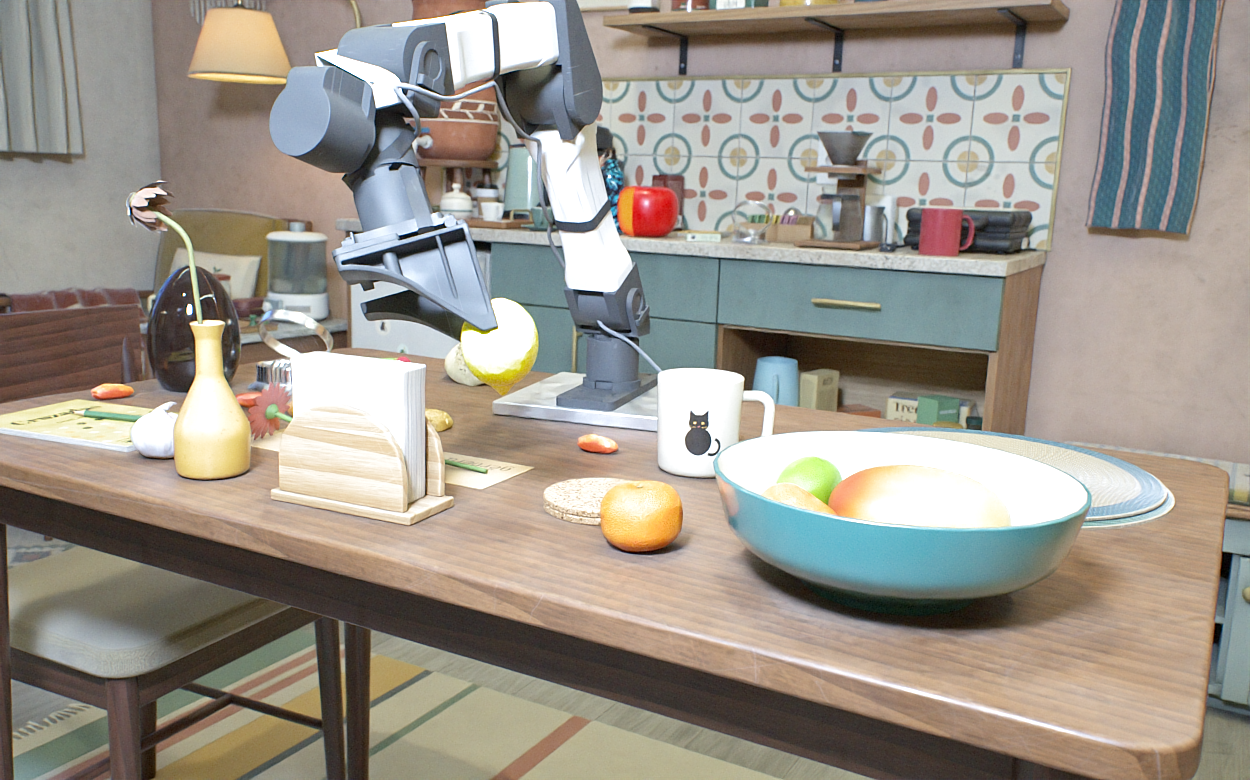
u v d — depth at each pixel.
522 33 1.019
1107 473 1.067
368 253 0.811
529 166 3.020
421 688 2.206
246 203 3.865
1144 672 0.645
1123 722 0.584
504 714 2.111
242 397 1.245
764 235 2.527
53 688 1.354
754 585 0.759
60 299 3.555
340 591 0.909
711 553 0.821
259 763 1.917
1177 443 2.526
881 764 0.695
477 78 0.967
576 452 1.106
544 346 2.781
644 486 0.823
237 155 3.850
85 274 3.847
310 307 3.120
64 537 1.083
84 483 0.958
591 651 0.792
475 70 0.959
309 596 0.928
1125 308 2.536
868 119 2.747
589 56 1.094
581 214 1.177
